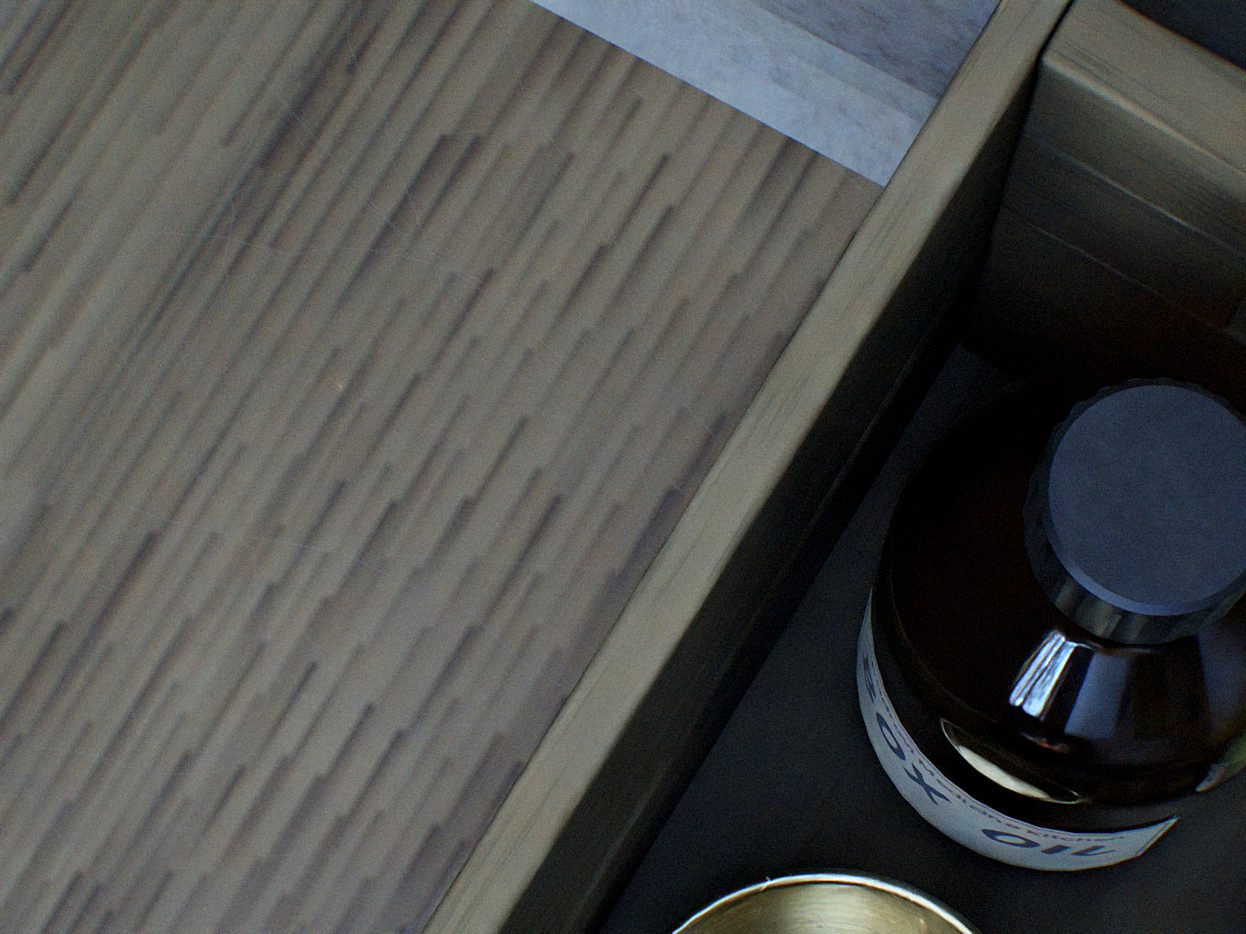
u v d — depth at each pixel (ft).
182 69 1.743
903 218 1.243
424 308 1.703
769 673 1.613
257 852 1.627
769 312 1.698
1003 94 1.256
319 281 1.708
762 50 1.706
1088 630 1.257
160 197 1.723
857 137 1.712
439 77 1.738
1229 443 1.213
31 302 1.709
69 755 1.643
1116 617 1.208
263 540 1.671
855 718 1.606
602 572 1.662
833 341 1.230
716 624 1.290
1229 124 1.251
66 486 1.681
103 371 1.698
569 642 1.653
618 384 1.689
